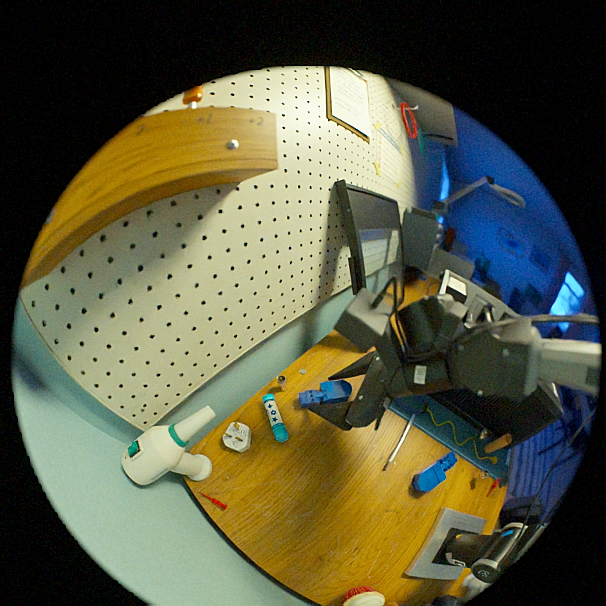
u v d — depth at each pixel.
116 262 0.082
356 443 0.295
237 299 0.227
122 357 0.128
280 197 0.173
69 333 0.061
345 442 0.298
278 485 0.248
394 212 0.391
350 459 0.276
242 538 0.175
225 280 0.196
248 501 0.225
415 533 0.161
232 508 0.212
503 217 1.123
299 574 0.131
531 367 0.052
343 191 0.214
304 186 0.182
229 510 0.209
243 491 0.236
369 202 0.290
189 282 0.161
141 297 0.123
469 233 2.001
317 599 0.088
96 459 0.086
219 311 0.214
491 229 1.534
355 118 0.100
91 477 0.060
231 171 0.077
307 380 0.392
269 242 0.210
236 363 0.322
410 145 0.230
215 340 0.233
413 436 0.292
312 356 0.437
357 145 0.166
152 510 0.118
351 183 0.233
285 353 0.434
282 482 0.251
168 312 0.158
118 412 0.139
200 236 0.139
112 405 0.129
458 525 0.134
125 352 0.130
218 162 0.062
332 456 0.282
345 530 0.189
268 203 0.168
